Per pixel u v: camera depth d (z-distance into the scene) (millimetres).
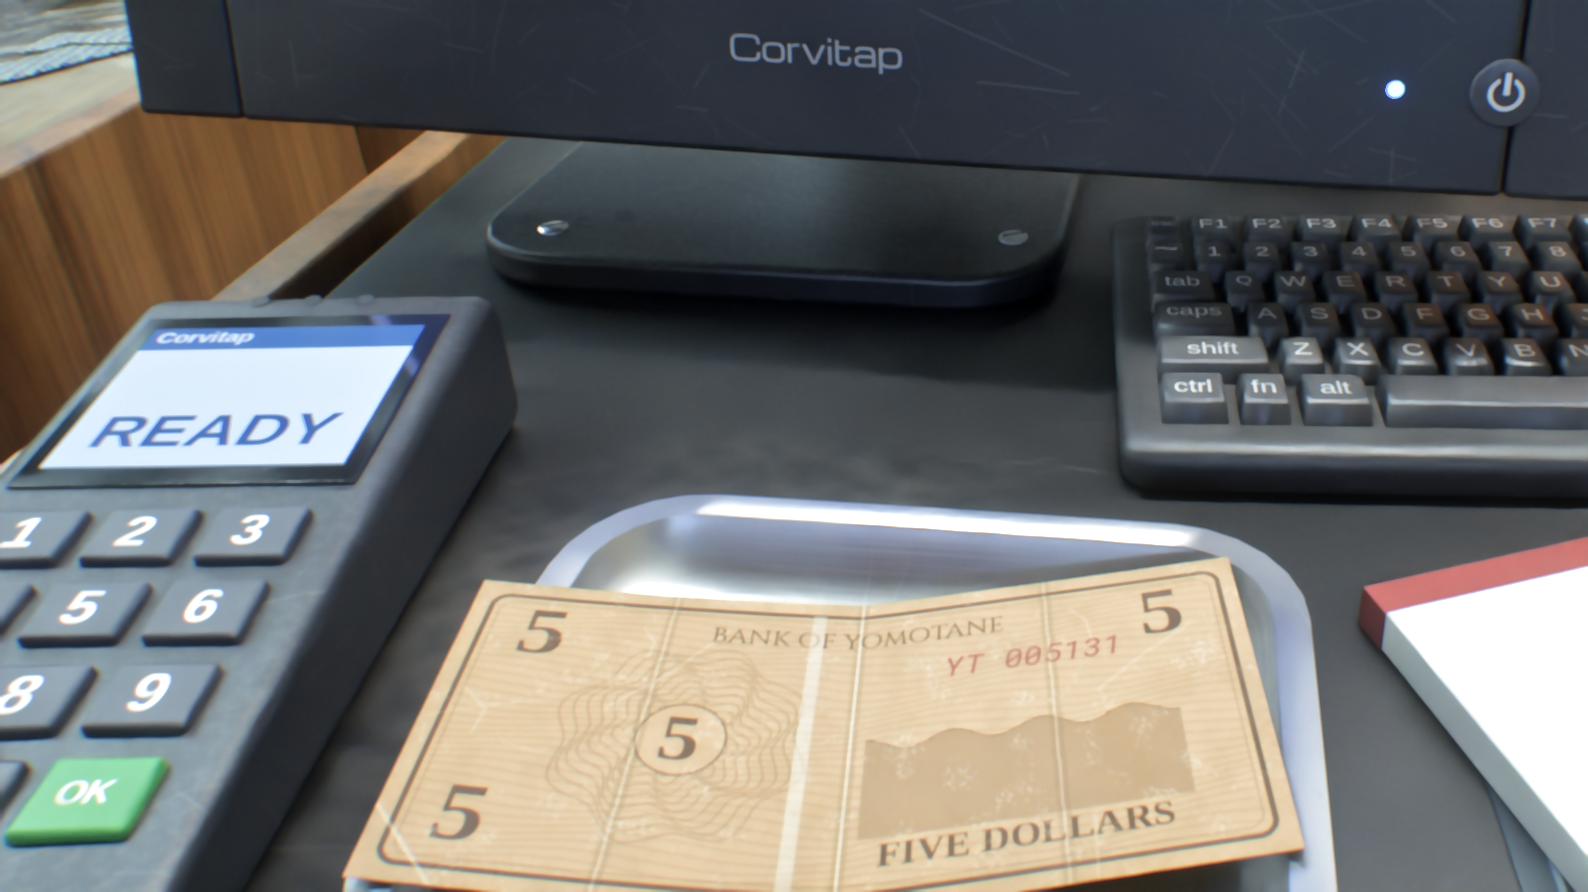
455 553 294
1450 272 356
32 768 210
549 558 292
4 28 1644
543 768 221
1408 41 302
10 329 493
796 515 276
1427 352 323
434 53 351
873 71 329
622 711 233
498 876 202
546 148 507
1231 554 263
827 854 214
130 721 215
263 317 308
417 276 414
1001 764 224
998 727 231
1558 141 302
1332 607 273
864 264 388
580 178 449
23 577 244
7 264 491
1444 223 379
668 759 226
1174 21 311
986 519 274
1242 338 330
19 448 498
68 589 238
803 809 221
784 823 218
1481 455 299
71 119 538
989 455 322
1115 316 355
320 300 316
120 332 548
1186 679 233
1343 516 299
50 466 267
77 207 523
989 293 383
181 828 201
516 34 345
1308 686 231
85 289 528
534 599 254
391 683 259
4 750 213
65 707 218
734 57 335
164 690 220
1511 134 305
